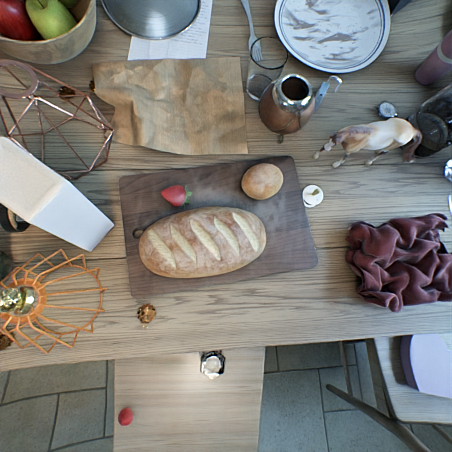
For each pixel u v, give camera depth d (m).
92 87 0.629
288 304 0.572
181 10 0.676
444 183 0.658
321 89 0.624
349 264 0.586
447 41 0.632
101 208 0.580
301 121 0.548
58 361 0.517
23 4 0.584
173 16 0.670
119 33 0.667
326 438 1.215
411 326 0.583
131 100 0.581
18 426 1.141
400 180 0.650
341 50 0.700
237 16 0.706
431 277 0.564
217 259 0.490
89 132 0.611
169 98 0.641
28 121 0.605
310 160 0.642
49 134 0.603
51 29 0.578
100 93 0.589
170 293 0.557
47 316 0.531
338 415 1.236
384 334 0.575
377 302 0.535
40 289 0.412
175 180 0.587
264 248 0.573
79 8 0.631
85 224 0.473
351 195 0.632
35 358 0.515
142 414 0.767
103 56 0.652
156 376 0.789
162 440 0.759
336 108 0.675
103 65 0.634
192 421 0.774
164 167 0.609
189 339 0.543
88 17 0.540
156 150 0.616
